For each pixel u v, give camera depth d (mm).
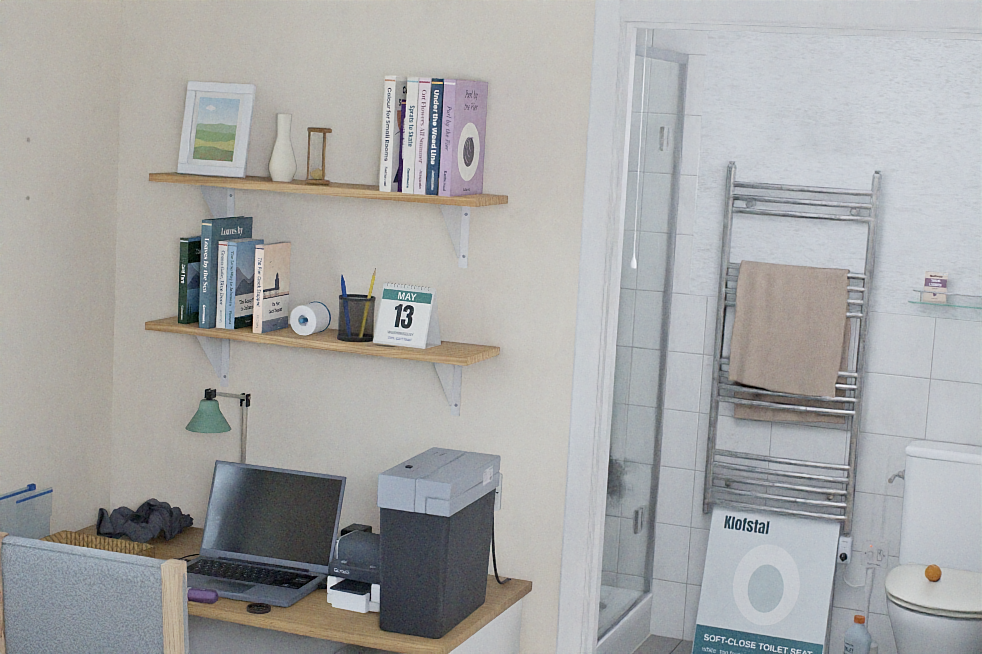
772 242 5480
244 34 3861
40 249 3763
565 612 3709
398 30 3721
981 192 5226
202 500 4035
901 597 4808
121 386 4084
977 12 3261
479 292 3717
